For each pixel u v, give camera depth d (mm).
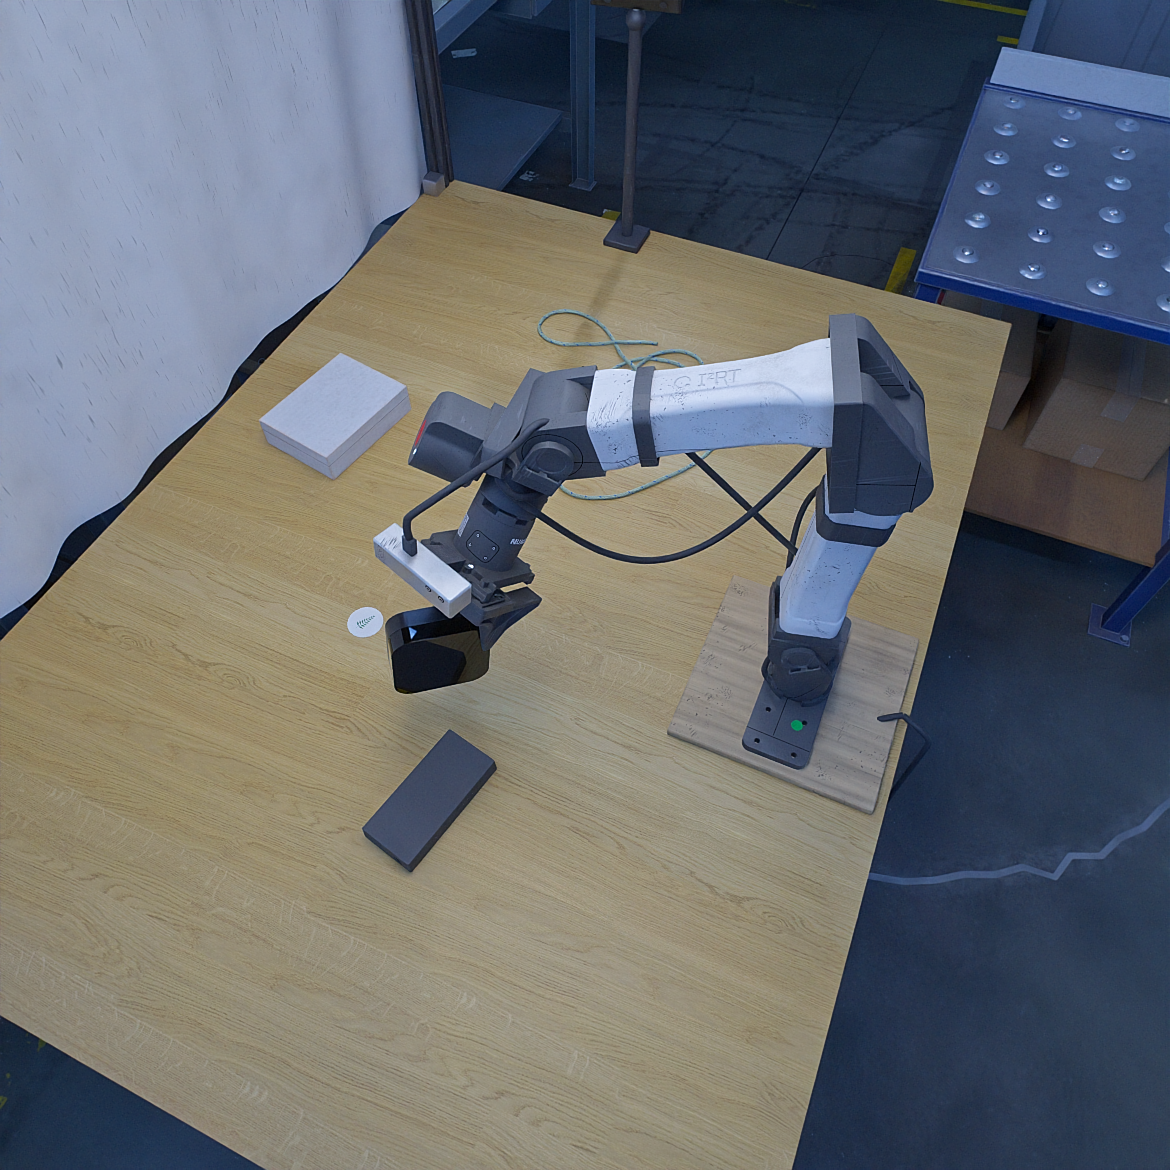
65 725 980
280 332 2256
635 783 941
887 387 664
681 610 1064
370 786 940
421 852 883
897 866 1753
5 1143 1494
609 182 3092
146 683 1010
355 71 1317
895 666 1007
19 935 856
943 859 1761
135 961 842
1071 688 1975
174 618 1059
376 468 1193
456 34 1889
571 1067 791
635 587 1083
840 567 779
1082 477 2004
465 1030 808
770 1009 818
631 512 1149
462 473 737
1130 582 2136
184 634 1046
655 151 3202
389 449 1212
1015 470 2017
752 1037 805
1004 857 1763
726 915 865
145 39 968
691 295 1396
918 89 3446
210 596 1077
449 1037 805
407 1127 766
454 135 2801
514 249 1463
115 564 1104
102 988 829
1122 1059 1562
